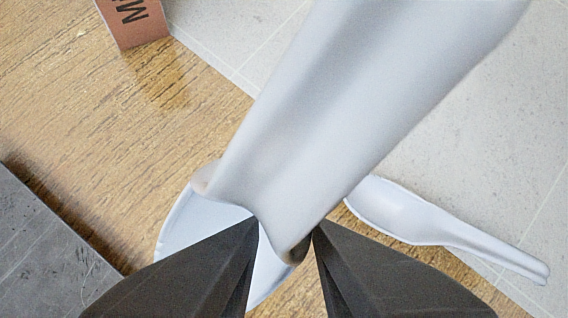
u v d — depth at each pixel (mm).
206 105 426
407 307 74
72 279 324
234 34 452
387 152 56
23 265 325
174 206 146
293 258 109
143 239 382
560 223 411
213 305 85
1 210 337
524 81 458
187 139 414
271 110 60
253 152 70
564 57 471
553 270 396
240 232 122
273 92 58
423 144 427
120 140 409
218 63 440
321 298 377
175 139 413
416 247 396
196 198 152
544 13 488
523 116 445
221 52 444
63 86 423
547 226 409
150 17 407
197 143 413
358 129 56
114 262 375
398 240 397
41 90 420
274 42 452
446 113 440
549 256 400
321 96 58
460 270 392
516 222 409
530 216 411
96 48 438
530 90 455
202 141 414
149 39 437
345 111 58
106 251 377
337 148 60
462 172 421
